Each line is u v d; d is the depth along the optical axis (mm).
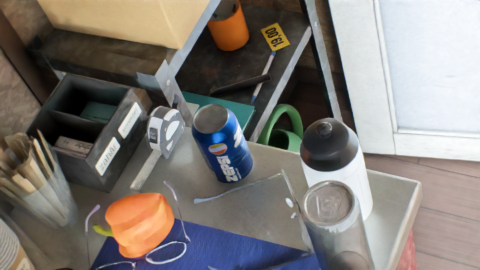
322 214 865
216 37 1676
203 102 1618
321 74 1886
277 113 1840
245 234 1070
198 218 1103
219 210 1103
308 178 958
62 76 1389
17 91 1317
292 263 1025
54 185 1092
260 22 1736
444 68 1820
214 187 1129
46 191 1074
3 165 1048
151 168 1165
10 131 1322
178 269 1059
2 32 1250
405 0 1674
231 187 1122
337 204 870
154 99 1251
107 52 1274
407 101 1954
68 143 1190
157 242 1064
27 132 1153
